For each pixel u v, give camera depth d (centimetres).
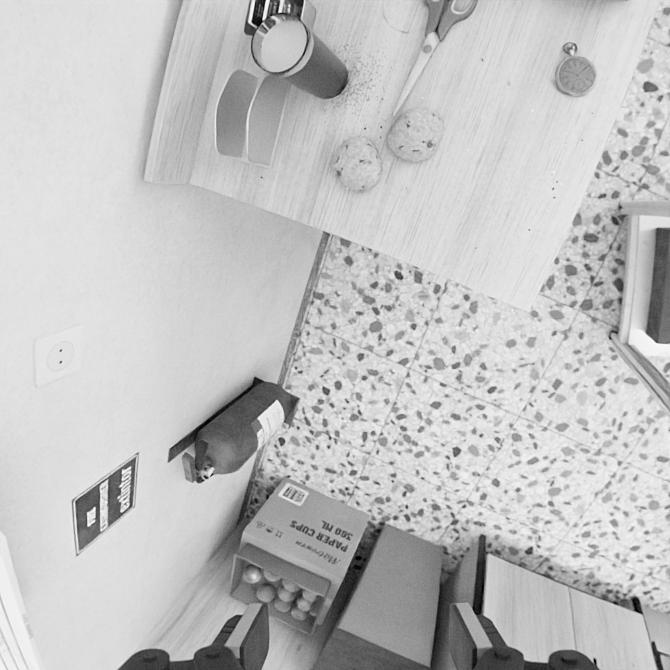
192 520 144.3
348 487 187.6
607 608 144.6
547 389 145.0
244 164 60.9
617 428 140.0
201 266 86.3
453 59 47.4
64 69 40.4
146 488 102.4
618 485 145.6
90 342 64.6
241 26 54.4
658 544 146.2
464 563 173.0
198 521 150.9
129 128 53.5
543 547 164.2
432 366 157.3
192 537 151.7
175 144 57.7
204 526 160.1
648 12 37.9
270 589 163.3
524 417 151.0
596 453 145.3
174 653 142.7
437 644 150.0
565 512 156.3
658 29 98.9
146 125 56.0
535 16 42.6
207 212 79.9
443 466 168.4
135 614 126.8
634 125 110.8
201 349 101.3
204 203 77.7
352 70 51.8
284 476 198.3
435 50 47.7
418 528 182.0
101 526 88.0
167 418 99.0
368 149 52.3
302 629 158.4
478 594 141.6
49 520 69.8
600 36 40.9
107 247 59.8
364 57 50.7
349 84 52.4
